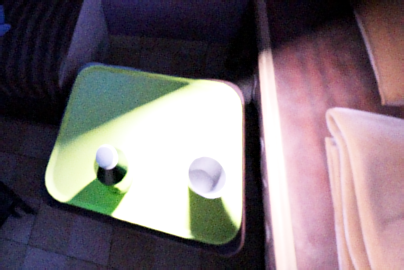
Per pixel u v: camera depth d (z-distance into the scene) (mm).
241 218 542
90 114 695
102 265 958
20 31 815
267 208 653
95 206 585
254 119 804
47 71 726
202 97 675
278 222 534
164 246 960
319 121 611
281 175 568
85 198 597
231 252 517
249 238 937
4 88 804
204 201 562
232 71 1258
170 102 681
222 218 543
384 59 582
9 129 1271
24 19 837
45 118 1127
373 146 497
